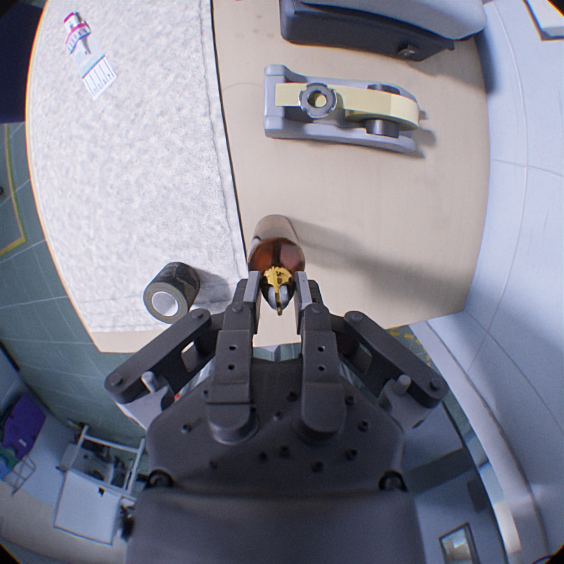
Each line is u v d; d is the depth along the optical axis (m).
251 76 0.168
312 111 0.134
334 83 0.149
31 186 0.737
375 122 0.153
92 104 0.152
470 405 0.279
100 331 0.299
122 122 0.171
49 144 0.160
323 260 0.265
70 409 1.862
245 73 0.166
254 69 0.164
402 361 0.081
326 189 0.227
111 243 0.235
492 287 0.255
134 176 0.202
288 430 0.059
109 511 1.526
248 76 0.168
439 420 1.172
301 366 0.082
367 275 0.278
